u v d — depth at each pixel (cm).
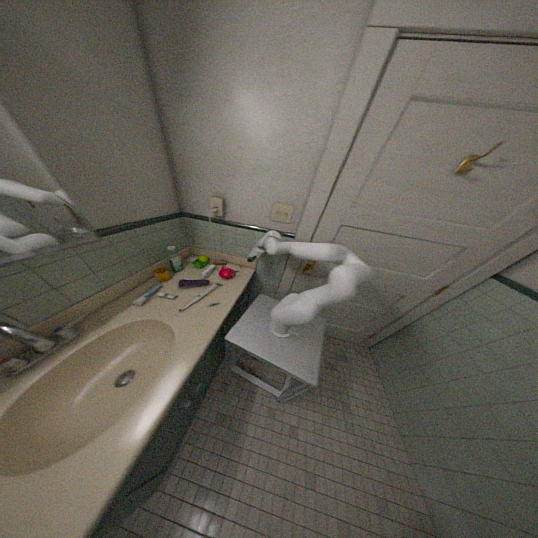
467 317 80.9
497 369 65.5
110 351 59.4
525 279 66.4
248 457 78.8
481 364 70.5
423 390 89.9
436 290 89.7
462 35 39.6
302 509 68.3
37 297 47.3
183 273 93.4
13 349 45.2
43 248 37.7
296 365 63.8
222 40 48.9
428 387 87.9
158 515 62.8
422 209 66.8
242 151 67.0
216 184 78.9
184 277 90.2
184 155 73.4
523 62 40.2
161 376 47.3
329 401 104.1
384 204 68.8
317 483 74.8
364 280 45.3
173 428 59.9
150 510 63.5
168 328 64.5
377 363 129.1
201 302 75.3
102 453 33.8
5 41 32.2
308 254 51.9
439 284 86.8
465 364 75.8
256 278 117.1
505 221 62.2
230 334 71.9
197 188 82.6
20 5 32.5
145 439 36.4
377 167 61.2
